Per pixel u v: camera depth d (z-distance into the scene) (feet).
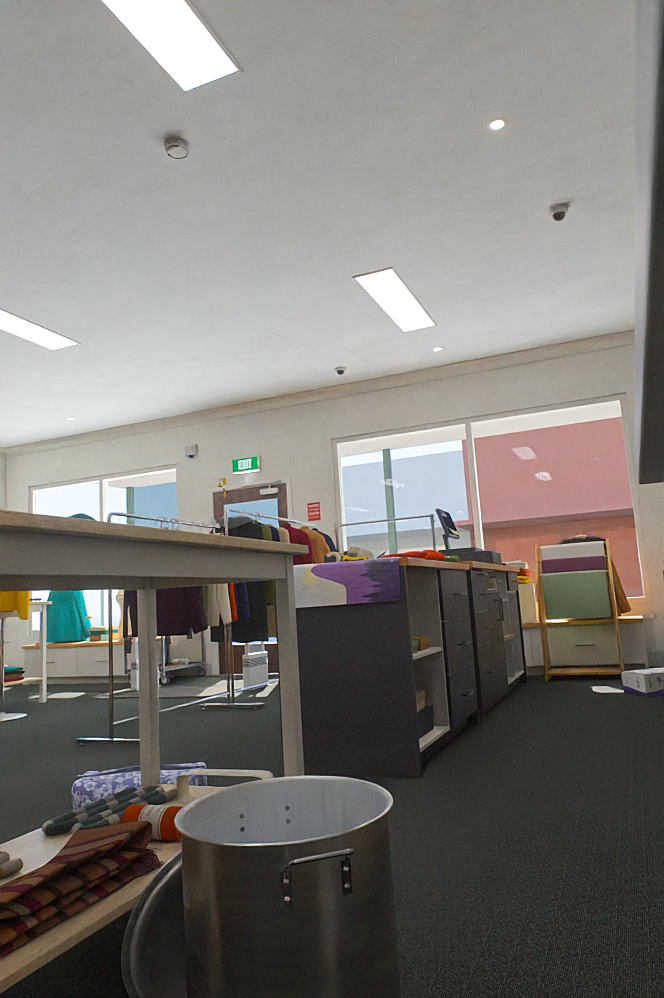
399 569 9.823
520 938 4.897
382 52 9.904
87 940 5.271
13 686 26.465
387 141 11.836
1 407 25.144
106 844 4.454
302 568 10.377
